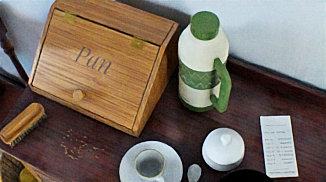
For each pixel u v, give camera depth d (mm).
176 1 990
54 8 997
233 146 892
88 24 971
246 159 962
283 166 947
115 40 955
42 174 1151
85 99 988
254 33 958
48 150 991
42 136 1009
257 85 1053
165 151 964
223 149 888
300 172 940
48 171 966
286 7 843
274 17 884
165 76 1012
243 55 1046
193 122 1012
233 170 951
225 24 979
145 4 1054
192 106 1007
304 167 946
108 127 1014
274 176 936
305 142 975
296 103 1025
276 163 952
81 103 992
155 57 932
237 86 1054
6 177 1738
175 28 948
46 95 1041
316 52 911
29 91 1071
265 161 954
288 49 948
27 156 985
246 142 982
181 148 982
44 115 1036
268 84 1037
